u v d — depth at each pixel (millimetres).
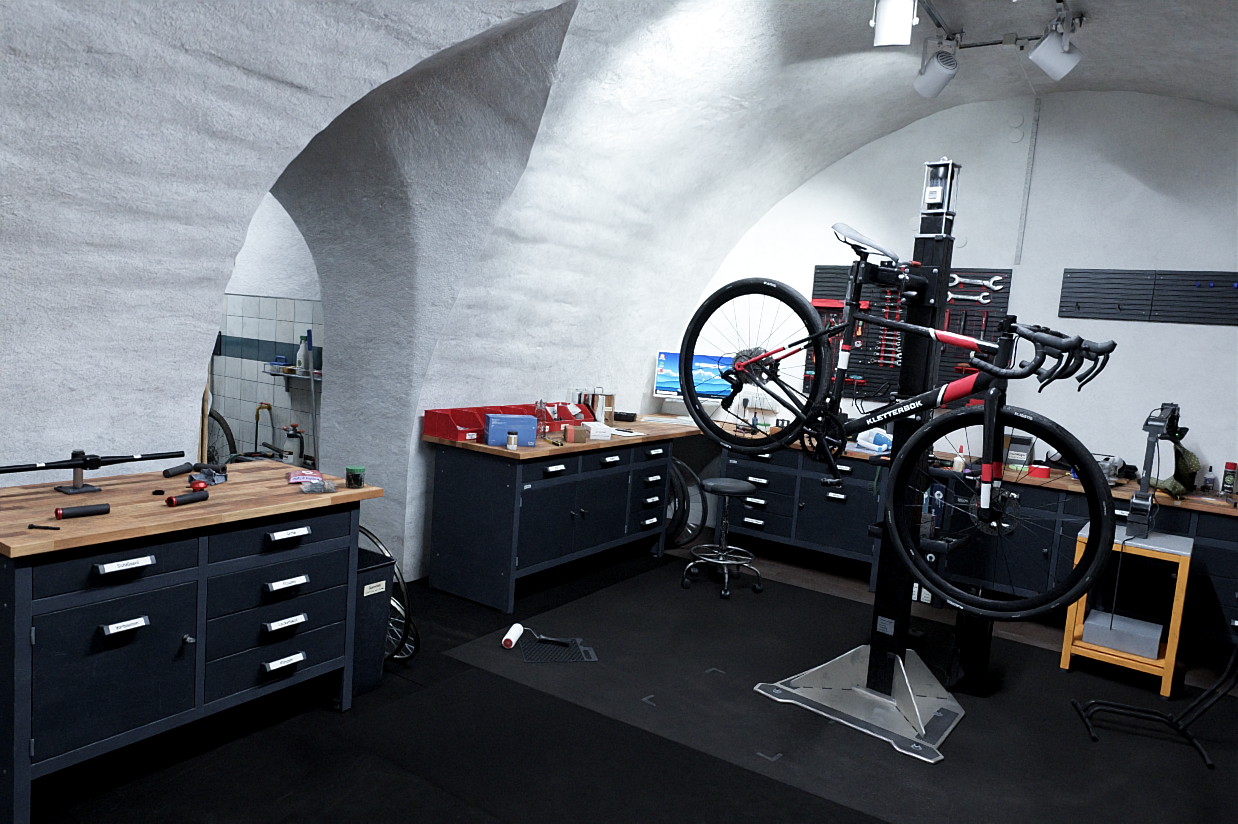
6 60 2389
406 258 4444
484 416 4781
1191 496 4348
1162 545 3833
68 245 2843
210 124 2912
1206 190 4632
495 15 3170
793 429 3153
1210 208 4626
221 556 2624
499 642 3868
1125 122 4827
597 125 4135
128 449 3283
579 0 3277
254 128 3025
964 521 4773
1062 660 4028
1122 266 4866
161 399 3346
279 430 5812
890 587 3525
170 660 2529
